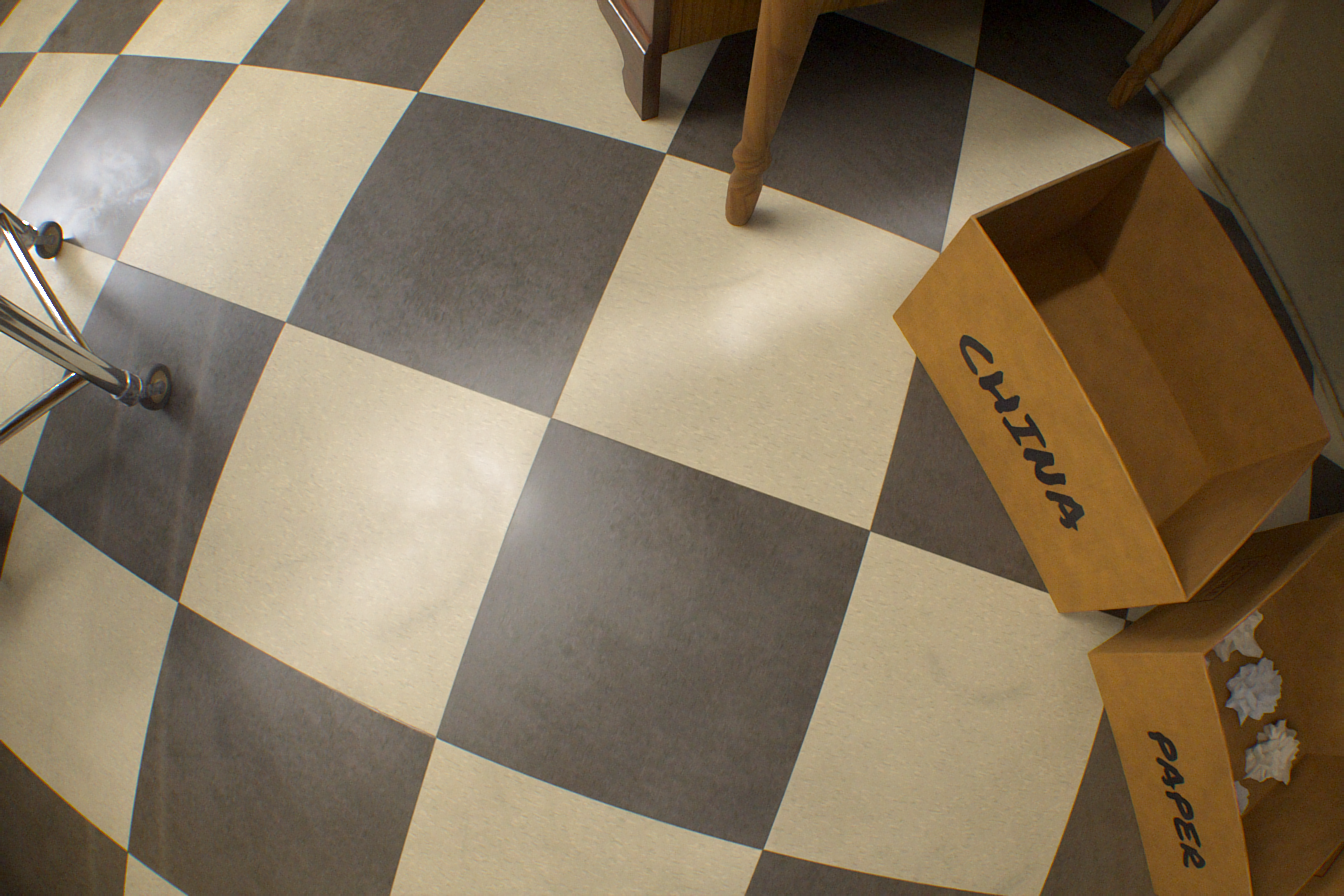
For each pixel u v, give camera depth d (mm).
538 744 599
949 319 618
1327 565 582
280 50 738
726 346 691
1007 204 525
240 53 734
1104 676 631
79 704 549
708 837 592
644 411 671
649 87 687
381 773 579
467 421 655
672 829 592
